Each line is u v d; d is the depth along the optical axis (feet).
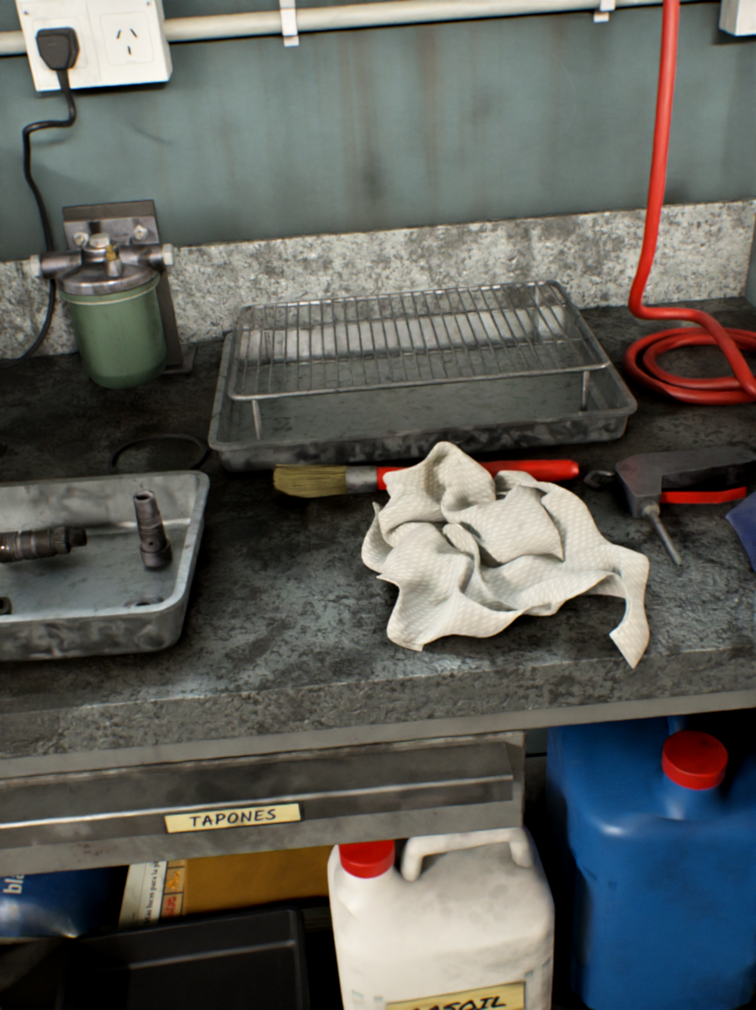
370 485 2.694
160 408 3.272
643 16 3.275
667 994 3.716
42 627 2.151
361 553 2.499
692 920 3.476
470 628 2.149
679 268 3.688
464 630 2.157
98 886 4.277
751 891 3.399
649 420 2.990
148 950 4.089
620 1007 3.770
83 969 4.068
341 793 2.227
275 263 3.579
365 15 3.155
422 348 3.533
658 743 3.533
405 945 3.167
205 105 3.332
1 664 2.224
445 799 2.256
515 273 3.657
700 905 3.432
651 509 2.499
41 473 2.953
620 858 3.327
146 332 3.133
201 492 2.511
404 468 2.712
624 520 2.549
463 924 3.205
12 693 2.140
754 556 2.316
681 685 2.170
